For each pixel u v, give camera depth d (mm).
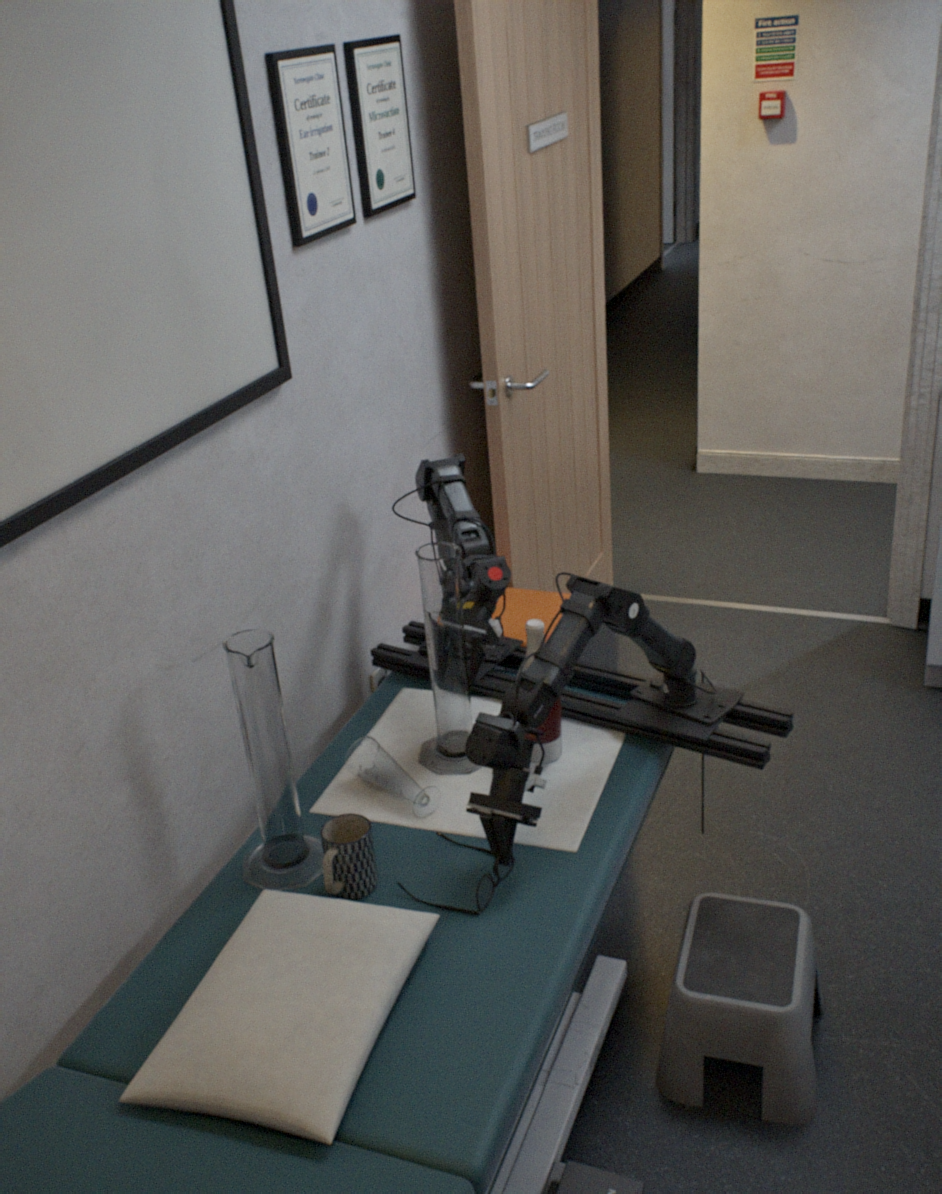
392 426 2774
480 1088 1646
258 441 2254
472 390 3201
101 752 1920
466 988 1808
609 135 7256
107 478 1832
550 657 2000
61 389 1736
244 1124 1616
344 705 2683
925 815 2974
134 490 1932
